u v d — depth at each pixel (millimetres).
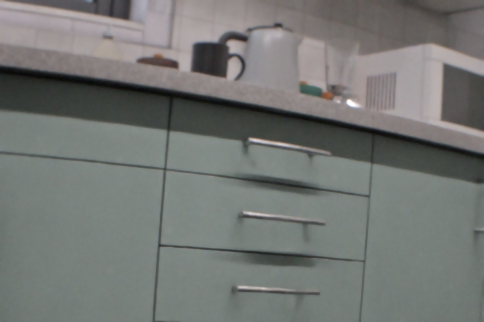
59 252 1483
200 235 1639
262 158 1698
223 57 1678
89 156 1494
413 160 1926
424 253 1974
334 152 1796
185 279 1631
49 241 1471
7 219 1422
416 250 1958
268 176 1710
